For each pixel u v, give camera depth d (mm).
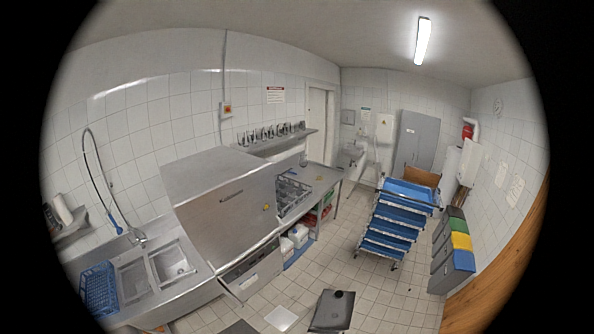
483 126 932
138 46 432
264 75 1547
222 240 751
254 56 1364
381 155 3026
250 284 1046
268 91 1660
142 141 759
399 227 1336
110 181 529
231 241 807
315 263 1693
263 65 1497
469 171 1206
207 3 472
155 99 762
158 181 934
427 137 1967
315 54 2120
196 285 610
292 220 1306
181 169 849
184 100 977
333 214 2594
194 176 769
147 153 816
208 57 997
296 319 955
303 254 1842
